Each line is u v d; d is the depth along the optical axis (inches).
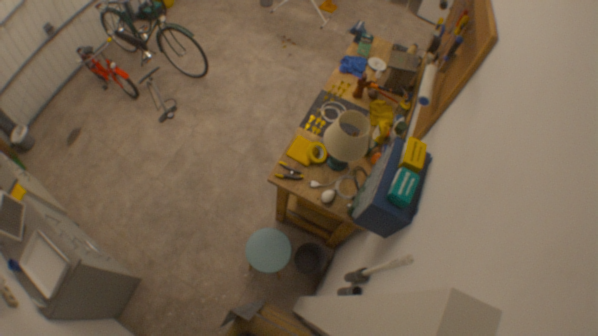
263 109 110.43
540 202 11.47
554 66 12.62
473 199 19.97
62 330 43.38
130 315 75.04
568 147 10.05
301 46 128.33
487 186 18.49
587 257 6.33
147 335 72.92
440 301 11.69
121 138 102.23
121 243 84.81
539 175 12.34
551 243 9.35
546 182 11.45
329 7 143.73
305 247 83.37
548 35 13.60
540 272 9.31
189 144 102.18
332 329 27.60
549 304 7.63
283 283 82.93
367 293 35.26
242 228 89.78
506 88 20.27
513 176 15.30
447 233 22.00
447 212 23.96
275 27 134.31
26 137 92.79
